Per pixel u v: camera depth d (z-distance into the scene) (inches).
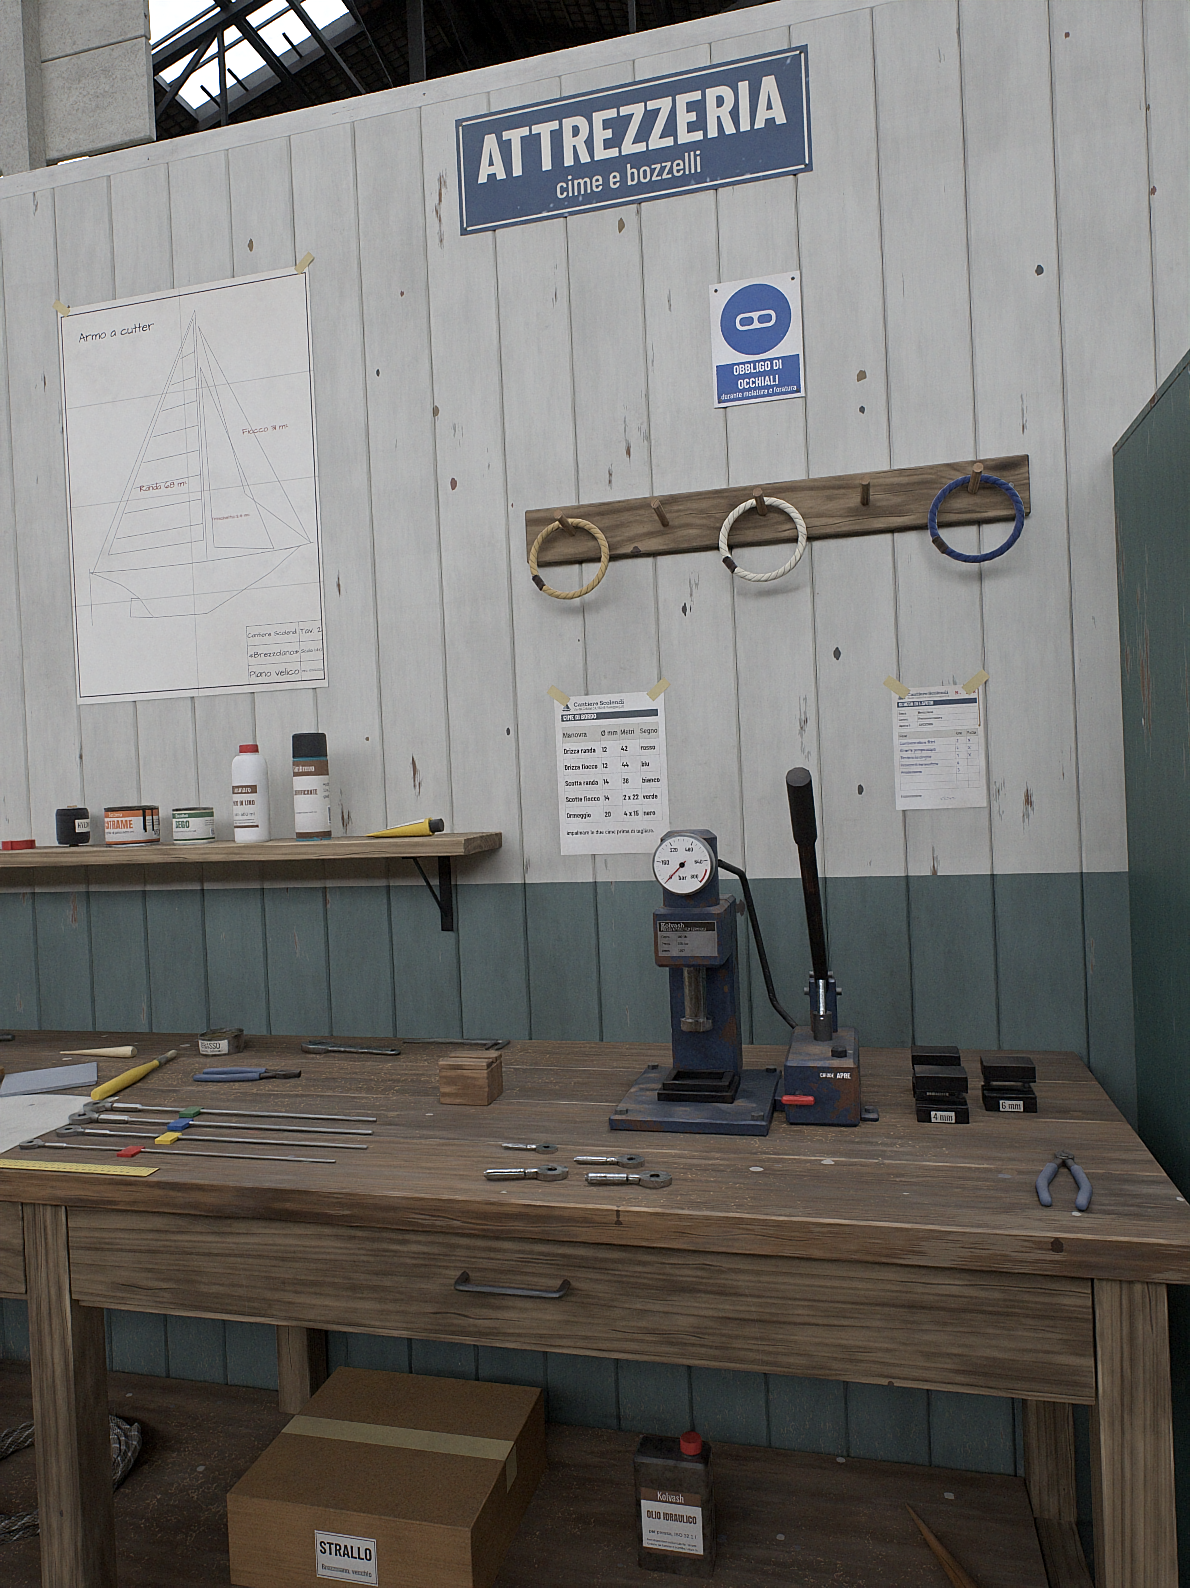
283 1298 53.94
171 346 85.75
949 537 71.06
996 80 69.67
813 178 72.76
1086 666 69.10
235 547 84.69
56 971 90.05
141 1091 69.92
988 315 70.12
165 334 85.86
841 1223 45.15
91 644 88.33
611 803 77.34
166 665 86.55
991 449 70.27
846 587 72.83
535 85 77.60
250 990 85.35
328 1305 53.30
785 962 74.47
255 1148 57.67
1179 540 54.89
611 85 76.17
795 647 73.80
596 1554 64.92
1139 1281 42.35
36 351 89.11
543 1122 59.90
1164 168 67.28
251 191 83.67
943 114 70.54
